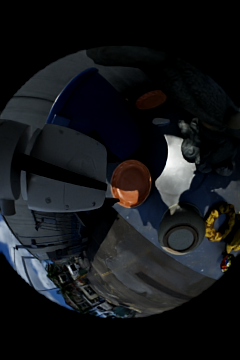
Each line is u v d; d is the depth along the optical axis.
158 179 0.208
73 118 0.085
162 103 0.169
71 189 0.067
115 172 0.294
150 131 0.230
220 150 0.052
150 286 0.536
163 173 0.200
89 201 0.086
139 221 0.233
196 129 0.081
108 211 1.491
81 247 2.174
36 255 0.732
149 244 0.866
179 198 0.164
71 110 0.072
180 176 0.168
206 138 0.073
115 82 0.217
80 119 0.093
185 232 0.086
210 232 0.076
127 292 0.741
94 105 0.087
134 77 0.156
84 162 0.081
